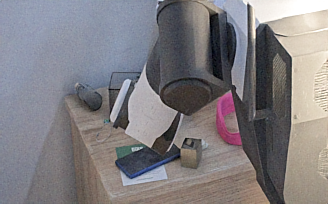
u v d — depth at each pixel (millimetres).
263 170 1677
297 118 1518
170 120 1750
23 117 2528
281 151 1586
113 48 2541
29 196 2628
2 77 2463
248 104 1594
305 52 1484
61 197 2665
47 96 2529
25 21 2425
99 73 2556
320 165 1595
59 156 2612
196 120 2397
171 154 2259
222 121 2320
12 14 2406
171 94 1570
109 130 2378
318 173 1605
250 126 1668
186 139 2245
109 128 2385
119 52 2552
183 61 1559
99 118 2425
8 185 2592
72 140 2577
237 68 1621
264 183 1693
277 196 1706
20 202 2626
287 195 1614
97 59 2537
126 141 2335
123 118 1790
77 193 2642
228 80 1595
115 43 2537
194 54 1566
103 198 2287
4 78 2466
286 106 1530
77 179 2603
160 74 1638
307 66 1487
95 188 2366
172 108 1619
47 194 2646
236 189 2275
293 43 1512
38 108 2533
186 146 2222
